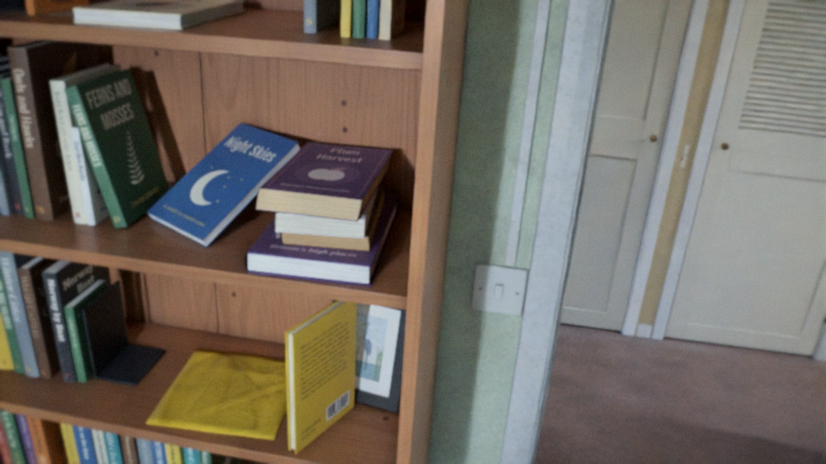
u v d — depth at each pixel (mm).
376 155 938
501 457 1227
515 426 1192
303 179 836
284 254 809
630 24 2765
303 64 974
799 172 2878
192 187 944
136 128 955
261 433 963
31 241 860
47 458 1129
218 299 1168
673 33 2743
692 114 2858
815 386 3001
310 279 814
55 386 1029
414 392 825
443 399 1212
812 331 3163
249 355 1136
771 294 3132
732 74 2766
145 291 1189
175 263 831
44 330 1016
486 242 1074
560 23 922
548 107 971
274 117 1015
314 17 751
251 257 815
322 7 772
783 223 2988
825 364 3172
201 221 890
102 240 876
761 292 3137
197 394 1033
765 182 2929
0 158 898
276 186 808
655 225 3070
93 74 899
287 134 1022
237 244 890
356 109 988
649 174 2996
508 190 1032
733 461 2526
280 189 800
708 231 3055
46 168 896
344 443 960
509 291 1092
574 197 1011
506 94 974
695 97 2828
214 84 1009
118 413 984
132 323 1206
